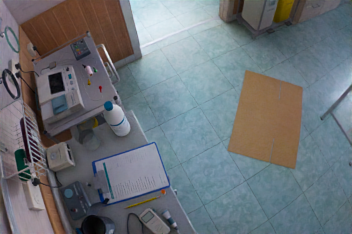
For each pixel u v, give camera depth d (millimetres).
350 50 2243
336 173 1602
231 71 2264
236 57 2344
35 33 1635
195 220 1638
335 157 1676
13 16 1417
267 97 2070
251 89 2132
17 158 681
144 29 2690
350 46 2275
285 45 2366
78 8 1661
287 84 2106
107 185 1008
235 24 2589
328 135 1792
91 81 1283
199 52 2425
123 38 2145
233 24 2591
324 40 2357
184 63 2373
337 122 1662
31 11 1473
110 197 979
